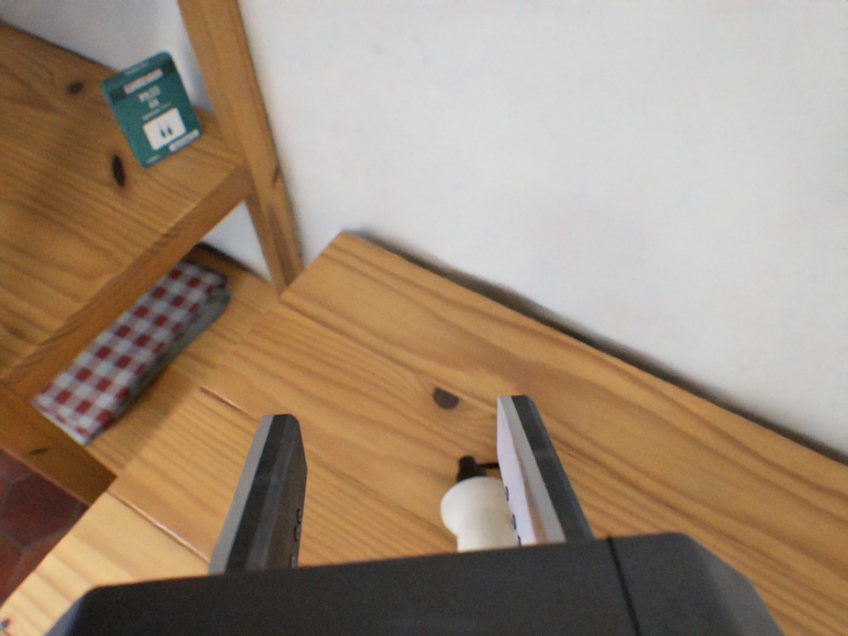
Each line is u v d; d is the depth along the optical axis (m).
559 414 0.632
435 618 0.083
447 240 0.725
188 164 0.720
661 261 0.575
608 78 0.467
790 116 0.418
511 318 0.699
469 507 0.516
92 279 0.623
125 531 0.560
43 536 1.286
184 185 0.700
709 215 0.510
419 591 0.086
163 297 0.987
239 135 0.700
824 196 0.447
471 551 0.092
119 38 0.769
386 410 0.632
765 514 0.577
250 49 0.656
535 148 0.554
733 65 0.413
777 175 0.454
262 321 0.692
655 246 0.566
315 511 0.573
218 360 0.983
